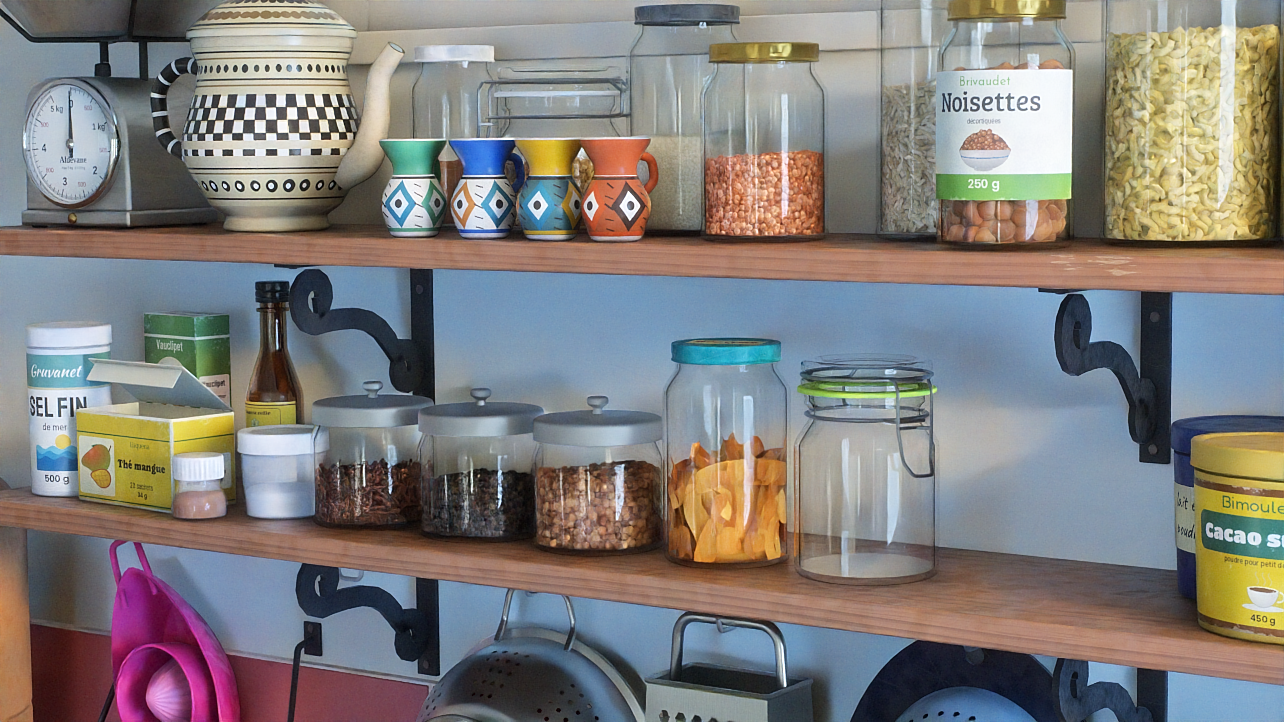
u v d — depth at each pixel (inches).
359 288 75.86
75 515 72.65
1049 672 62.31
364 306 75.81
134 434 72.55
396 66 68.99
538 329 72.00
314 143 68.63
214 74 69.03
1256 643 52.36
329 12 69.82
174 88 75.36
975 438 64.07
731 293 68.02
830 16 65.13
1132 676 62.12
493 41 71.66
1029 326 62.90
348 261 65.61
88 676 83.94
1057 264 53.76
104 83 73.05
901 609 56.80
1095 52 61.20
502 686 73.99
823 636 67.29
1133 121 55.71
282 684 78.70
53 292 83.82
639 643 70.91
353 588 72.18
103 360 74.09
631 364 70.19
